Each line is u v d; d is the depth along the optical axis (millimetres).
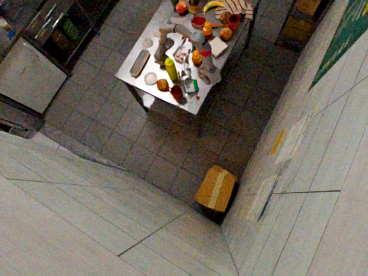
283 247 546
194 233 1092
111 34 3136
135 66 1934
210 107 2432
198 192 2188
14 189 482
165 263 539
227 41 1902
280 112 1884
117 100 2877
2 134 913
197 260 697
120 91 2903
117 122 2803
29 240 340
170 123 2717
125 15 3187
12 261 280
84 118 2872
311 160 651
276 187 875
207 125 2657
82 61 3086
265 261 613
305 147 766
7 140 862
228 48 1885
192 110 1791
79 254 377
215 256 869
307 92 1186
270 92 2661
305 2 2178
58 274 302
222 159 2542
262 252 670
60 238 393
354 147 452
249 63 2782
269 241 659
